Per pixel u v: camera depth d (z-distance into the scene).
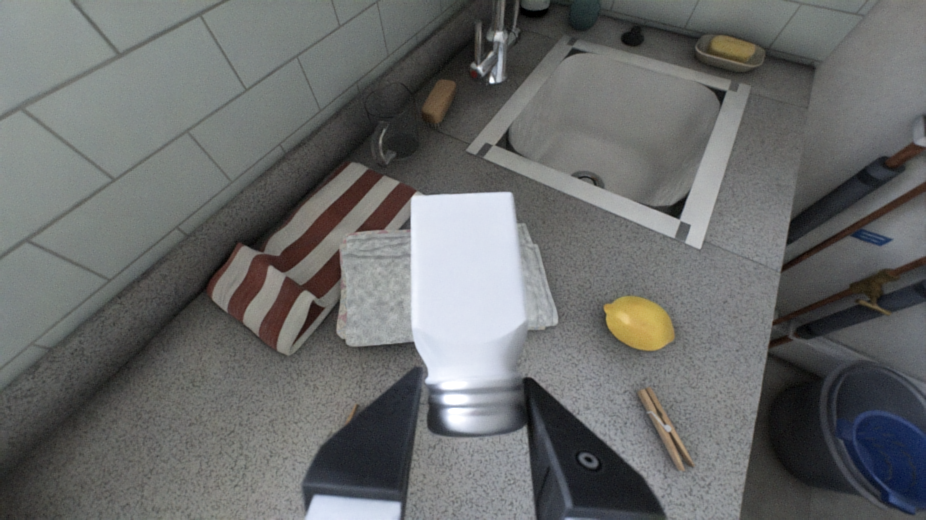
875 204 0.738
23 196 0.265
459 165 0.528
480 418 0.119
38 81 0.245
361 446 0.100
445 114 0.592
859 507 0.998
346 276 0.390
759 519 0.991
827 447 0.908
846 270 0.879
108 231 0.322
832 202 0.715
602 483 0.096
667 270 0.424
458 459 0.328
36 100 0.249
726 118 0.561
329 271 0.426
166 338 0.400
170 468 0.332
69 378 0.342
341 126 0.503
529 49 0.687
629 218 0.464
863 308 0.862
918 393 0.926
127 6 0.267
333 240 0.454
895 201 0.666
